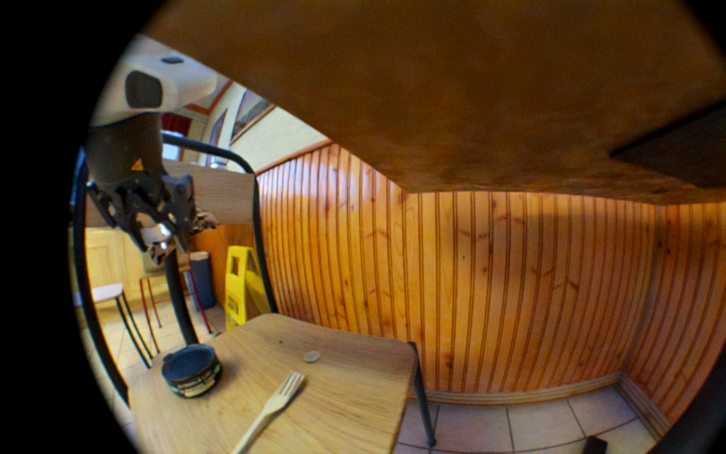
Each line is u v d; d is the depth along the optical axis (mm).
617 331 331
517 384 417
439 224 434
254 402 89
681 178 66
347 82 57
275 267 590
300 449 63
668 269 227
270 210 571
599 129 72
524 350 408
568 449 187
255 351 166
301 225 531
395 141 126
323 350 212
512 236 396
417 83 64
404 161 171
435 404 466
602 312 346
